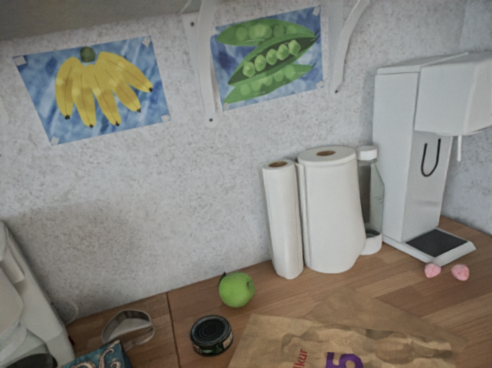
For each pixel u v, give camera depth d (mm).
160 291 824
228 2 583
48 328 661
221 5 588
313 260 782
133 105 619
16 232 666
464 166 819
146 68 598
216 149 703
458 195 859
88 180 659
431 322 596
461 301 628
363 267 771
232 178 742
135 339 669
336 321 636
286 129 725
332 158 651
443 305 627
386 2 664
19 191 633
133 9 483
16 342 526
